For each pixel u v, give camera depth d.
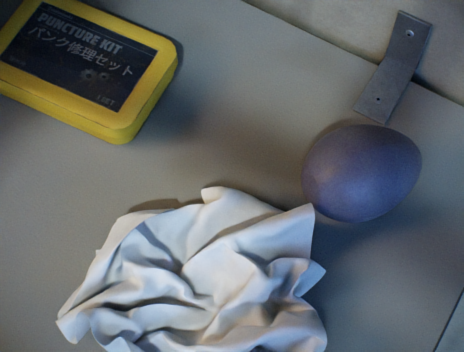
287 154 0.601
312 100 0.623
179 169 0.592
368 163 0.532
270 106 0.619
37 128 0.604
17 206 0.575
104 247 0.531
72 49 0.600
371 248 0.569
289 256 0.547
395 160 0.539
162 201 0.580
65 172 0.588
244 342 0.495
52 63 0.594
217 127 0.609
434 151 0.606
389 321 0.546
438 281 0.560
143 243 0.542
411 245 0.571
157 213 0.533
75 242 0.564
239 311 0.518
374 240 0.572
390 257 0.567
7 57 0.595
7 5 0.654
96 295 0.520
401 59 0.635
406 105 0.623
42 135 0.601
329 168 0.535
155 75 0.591
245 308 0.519
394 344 0.539
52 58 0.596
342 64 0.639
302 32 0.651
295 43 0.646
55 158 0.593
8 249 0.560
